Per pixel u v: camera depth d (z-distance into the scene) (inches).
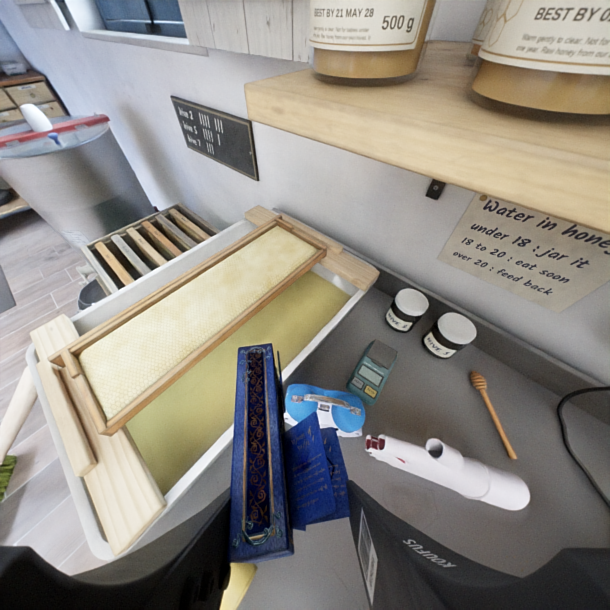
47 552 35.58
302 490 4.15
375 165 17.75
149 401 12.30
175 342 13.61
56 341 15.10
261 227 20.44
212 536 2.97
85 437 11.58
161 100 33.68
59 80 64.74
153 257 32.42
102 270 30.68
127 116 46.00
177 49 25.15
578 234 12.37
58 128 34.43
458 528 12.96
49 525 37.43
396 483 14.21
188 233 38.80
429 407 16.80
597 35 3.09
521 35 3.60
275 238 19.37
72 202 35.18
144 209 44.32
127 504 10.11
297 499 4.16
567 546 12.47
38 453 43.50
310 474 4.14
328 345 19.95
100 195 36.67
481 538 12.71
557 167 3.36
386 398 17.23
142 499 10.21
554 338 16.17
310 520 3.79
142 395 11.99
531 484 14.07
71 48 45.50
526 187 3.71
